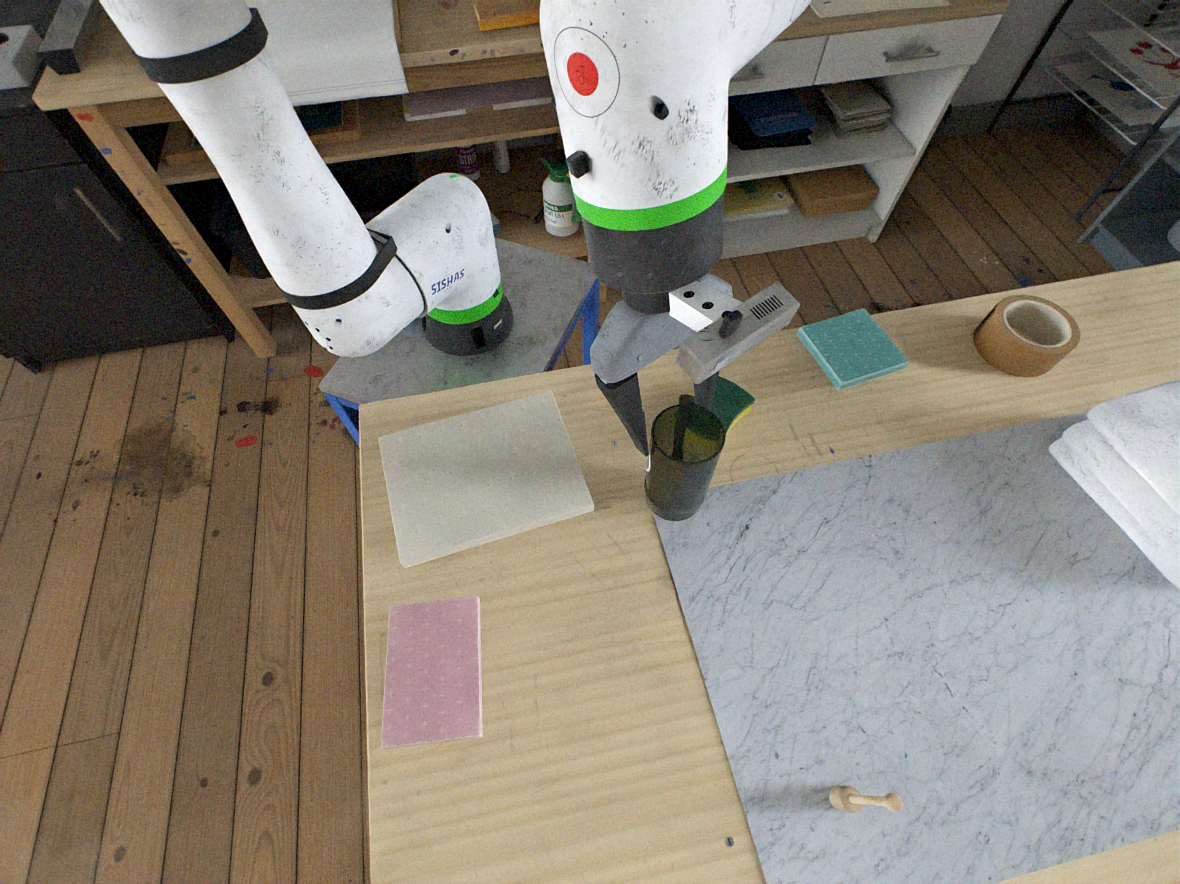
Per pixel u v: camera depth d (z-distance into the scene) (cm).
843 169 211.3
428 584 61.6
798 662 57.2
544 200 179.1
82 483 167.6
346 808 126.3
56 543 158.2
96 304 169.0
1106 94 212.8
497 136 157.3
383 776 52.6
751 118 185.2
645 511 65.8
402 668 54.0
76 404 181.9
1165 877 48.4
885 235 219.2
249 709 136.5
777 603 60.2
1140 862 48.9
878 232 213.0
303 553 156.2
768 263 211.9
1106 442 63.7
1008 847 49.4
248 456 171.8
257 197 57.0
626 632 58.9
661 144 32.1
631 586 61.4
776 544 63.5
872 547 63.2
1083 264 210.4
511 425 65.9
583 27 28.3
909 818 50.5
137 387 185.2
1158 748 53.1
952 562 62.3
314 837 123.6
